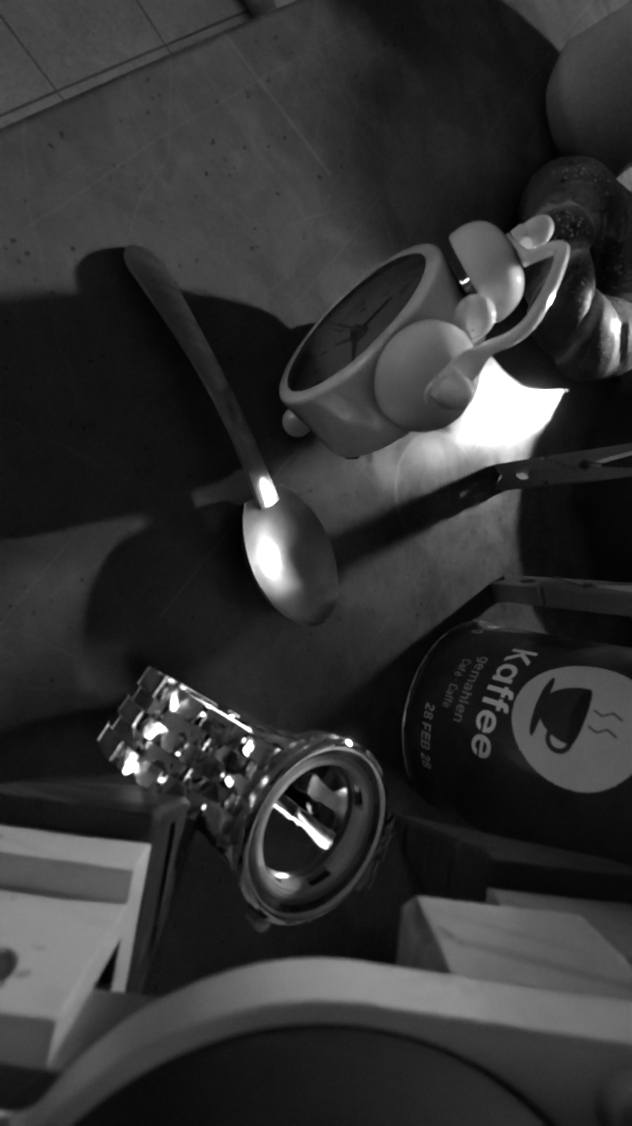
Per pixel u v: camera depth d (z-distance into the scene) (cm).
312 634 18.0
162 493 14.8
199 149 15.2
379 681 19.9
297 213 17.3
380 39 19.4
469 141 22.6
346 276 18.6
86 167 13.4
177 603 15.1
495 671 18.4
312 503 17.9
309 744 10.5
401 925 5.4
